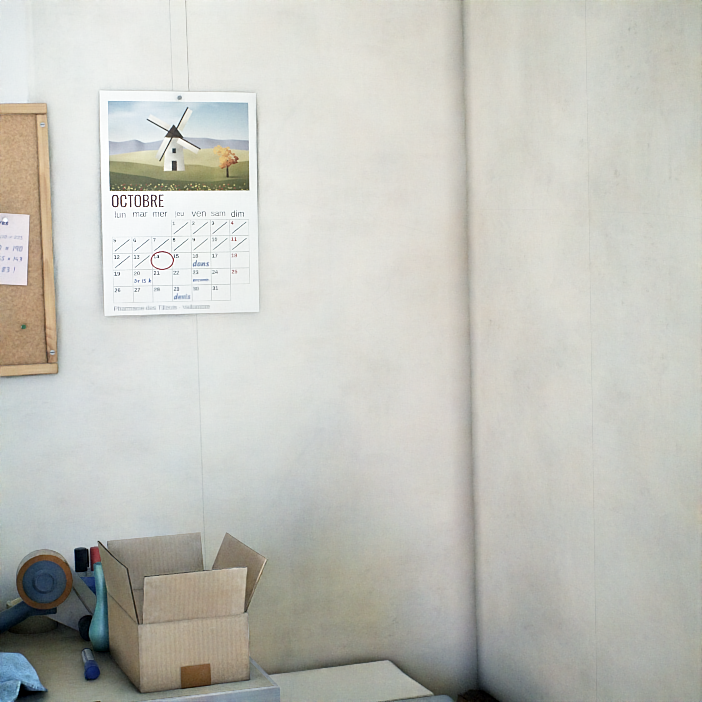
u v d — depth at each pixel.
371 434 3.282
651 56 2.537
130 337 3.124
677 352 2.508
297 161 3.197
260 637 3.243
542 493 3.022
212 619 2.612
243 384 3.196
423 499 3.325
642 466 2.637
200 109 3.127
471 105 3.255
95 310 3.101
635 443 2.657
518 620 3.163
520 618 3.153
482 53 3.187
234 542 2.801
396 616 3.325
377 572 3.306
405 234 3.273
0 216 3.020
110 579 2.735
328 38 3.198
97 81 3.071
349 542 3.284
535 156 2.974
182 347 3.155
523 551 3.122
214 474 3.192
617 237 2.680
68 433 3.102
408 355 3.293
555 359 2.937
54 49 3.044
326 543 3.270
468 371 3.334
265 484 3.224
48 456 3.094
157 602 2.567
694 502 2.481
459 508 3.349
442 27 3.265
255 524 3.223
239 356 3.190
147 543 2.840
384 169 3.251
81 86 3.063
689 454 2.488
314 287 3.225
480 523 3.326
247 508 3.216
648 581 2.638
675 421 2.525
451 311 3.314
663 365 2.553
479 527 3.333
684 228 2.467
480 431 3.300
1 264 3.026
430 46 3.261
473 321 3.306
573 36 2.797
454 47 3.276
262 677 2.657
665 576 2.582
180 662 2.600
